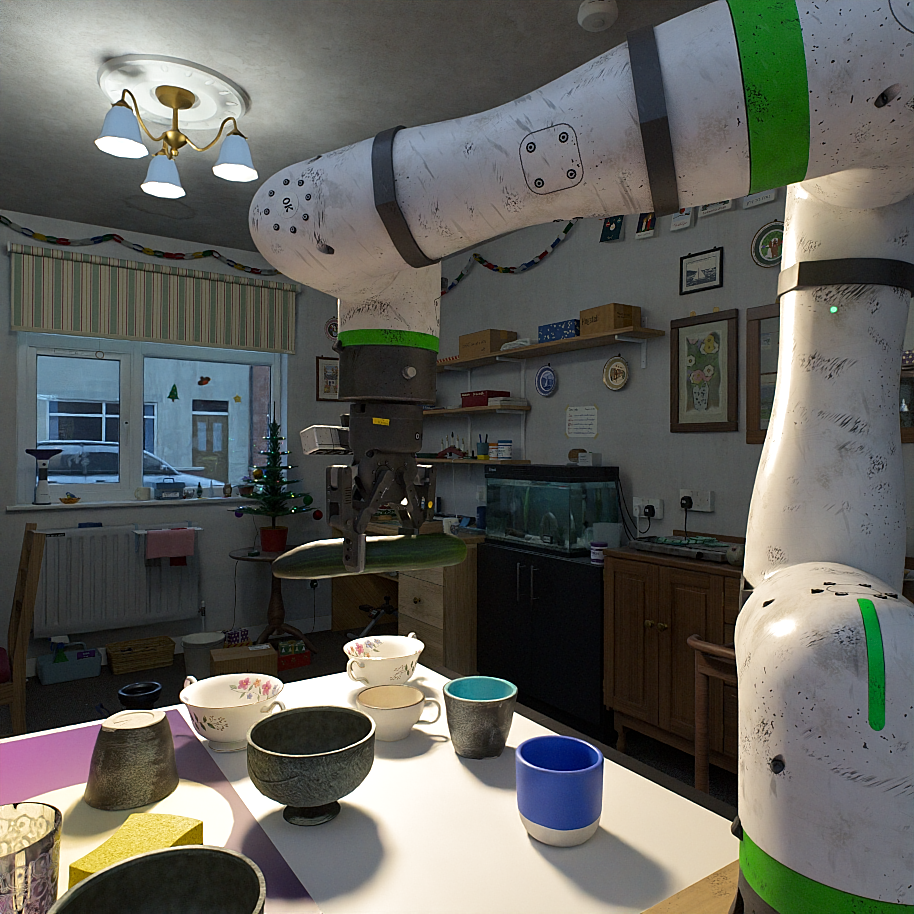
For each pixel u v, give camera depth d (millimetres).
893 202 528
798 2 399
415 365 664
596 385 3299
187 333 3938
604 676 2653
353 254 539
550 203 492
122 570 3701
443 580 3361
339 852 606
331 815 663
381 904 537
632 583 2543
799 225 588
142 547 3757
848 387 559
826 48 392
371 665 962
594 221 3316
